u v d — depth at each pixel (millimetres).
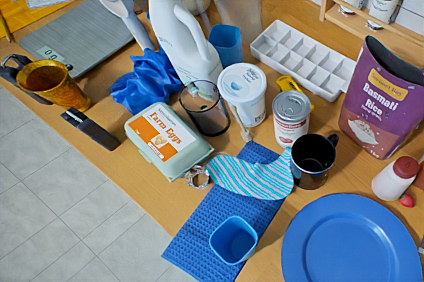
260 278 506
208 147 571
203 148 557
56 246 1446
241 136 626
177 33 515
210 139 625
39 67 601
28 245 1452
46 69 608
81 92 632
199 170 576
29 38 717
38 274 1398
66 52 701
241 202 561
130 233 1459
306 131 575
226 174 582
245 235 531
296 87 641
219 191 571
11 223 1498
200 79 590
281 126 535
